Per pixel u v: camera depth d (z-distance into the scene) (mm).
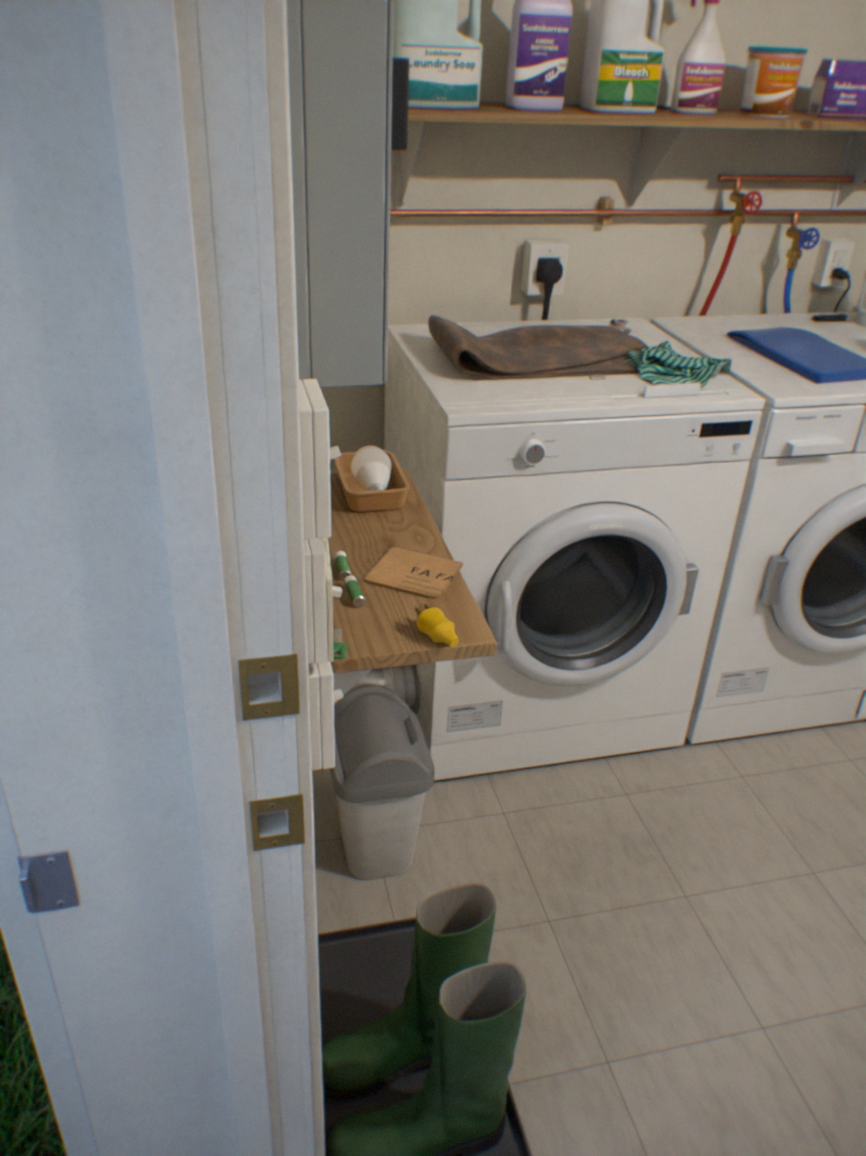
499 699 2128
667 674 2215
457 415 1742
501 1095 1445
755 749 2382
